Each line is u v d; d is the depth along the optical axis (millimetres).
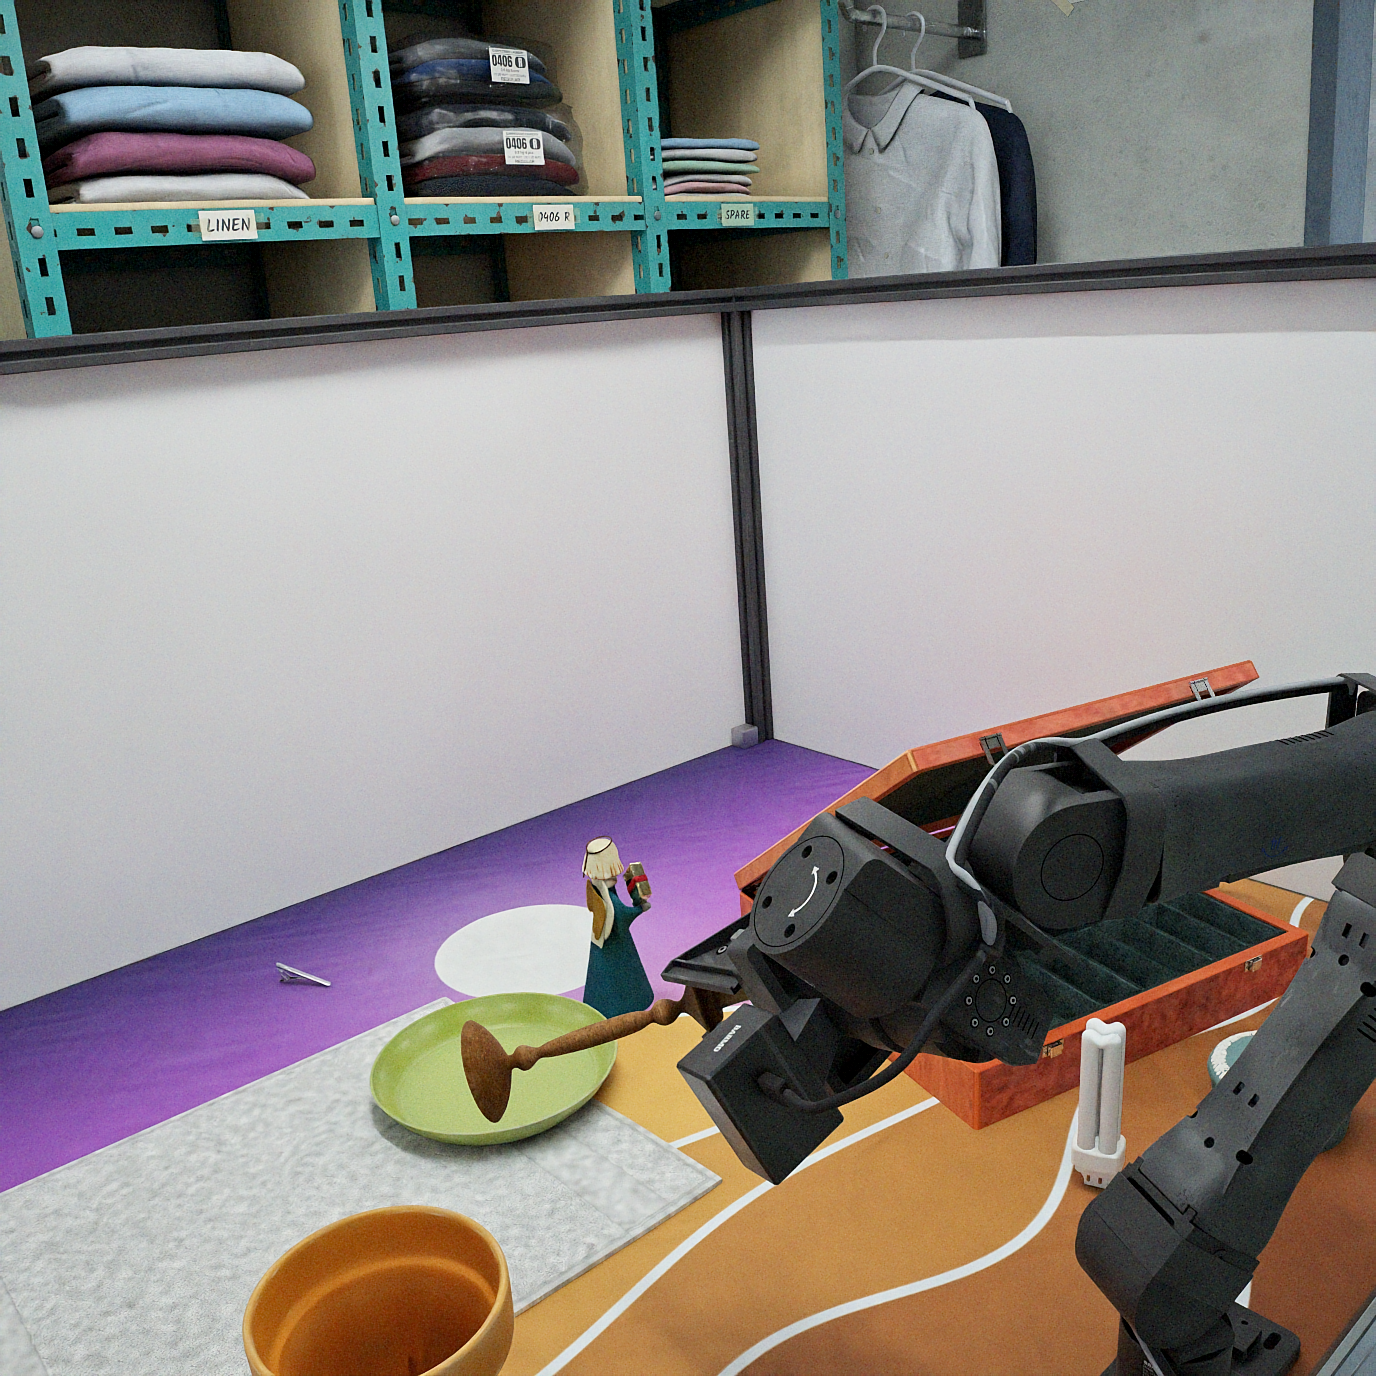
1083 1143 869
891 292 1452
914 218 2110
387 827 1485
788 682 1799
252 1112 1034
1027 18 2131
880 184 2122
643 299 1552
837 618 1693
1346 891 650
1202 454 1245
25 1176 972
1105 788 573
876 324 1518
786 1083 549
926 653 1588
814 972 520
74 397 1172
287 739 1381
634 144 1668
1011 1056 550
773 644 1803
